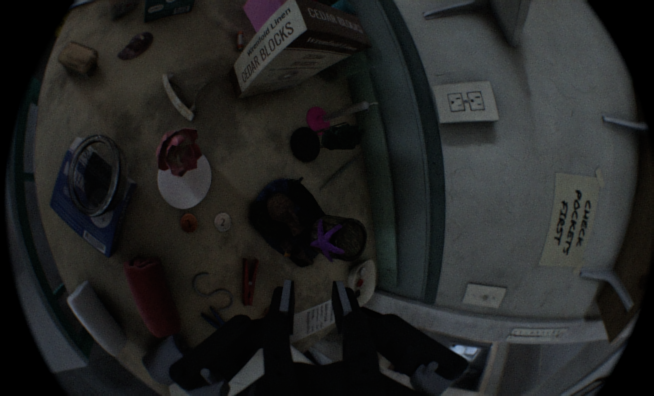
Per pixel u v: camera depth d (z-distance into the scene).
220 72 0.180
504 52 0.127
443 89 0.233
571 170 0.100
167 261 0.154
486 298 0.287
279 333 0.073
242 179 0.231
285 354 0.056
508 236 0.245
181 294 0.163
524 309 0.209
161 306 0.108
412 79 0.287
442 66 0.236
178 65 0.130
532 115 0.144
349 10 0.216
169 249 0.158
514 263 0.238
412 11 0.202
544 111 0.118
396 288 0.500
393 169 0.401
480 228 0.292
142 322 0.106
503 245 0.256
